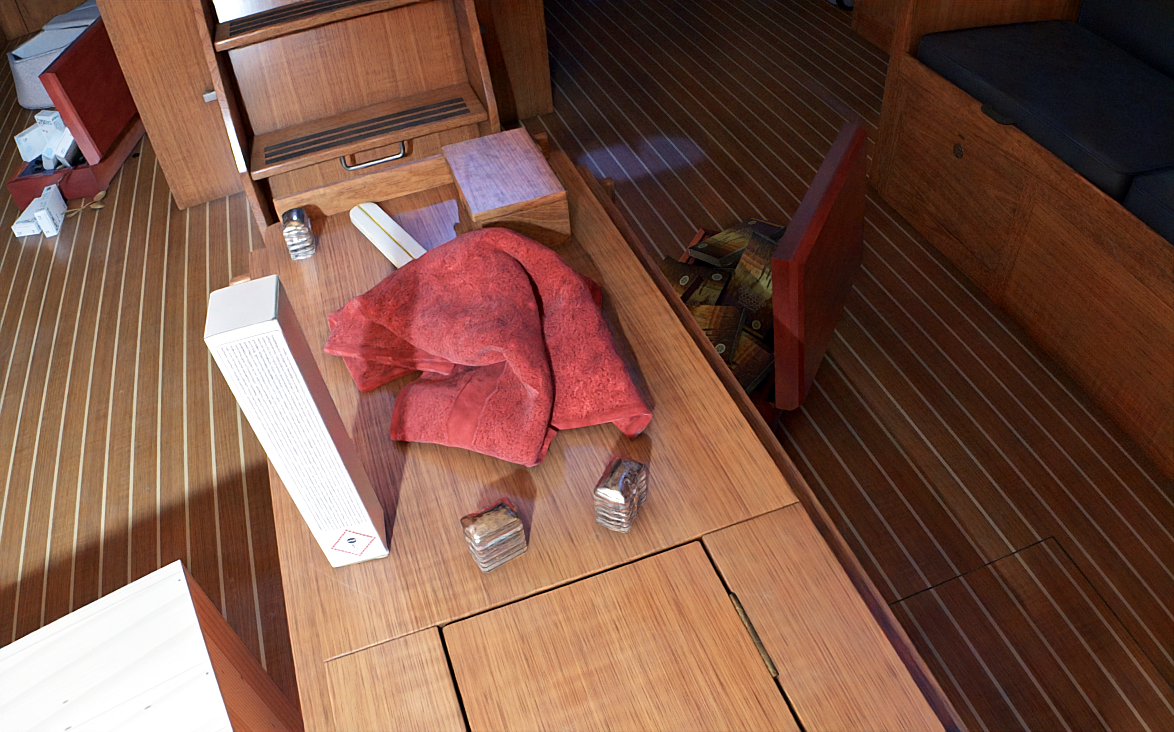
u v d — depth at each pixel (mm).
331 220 754
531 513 523
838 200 1339
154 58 1858
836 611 468
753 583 483
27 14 3413
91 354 1786
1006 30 1731
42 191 2236
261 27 1667
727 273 1626
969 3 1718
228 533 1435
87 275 2000
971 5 1723
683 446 553
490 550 484
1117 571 1298
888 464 1468
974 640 1237
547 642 464
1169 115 1466
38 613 1337
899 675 440
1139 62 1640
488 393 563
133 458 1566
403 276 613
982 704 1169
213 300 376
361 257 712
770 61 2561
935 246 1878
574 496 530
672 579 487
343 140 1812
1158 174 1328
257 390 389
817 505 545
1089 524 1361
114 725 678
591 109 2382
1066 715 1147
